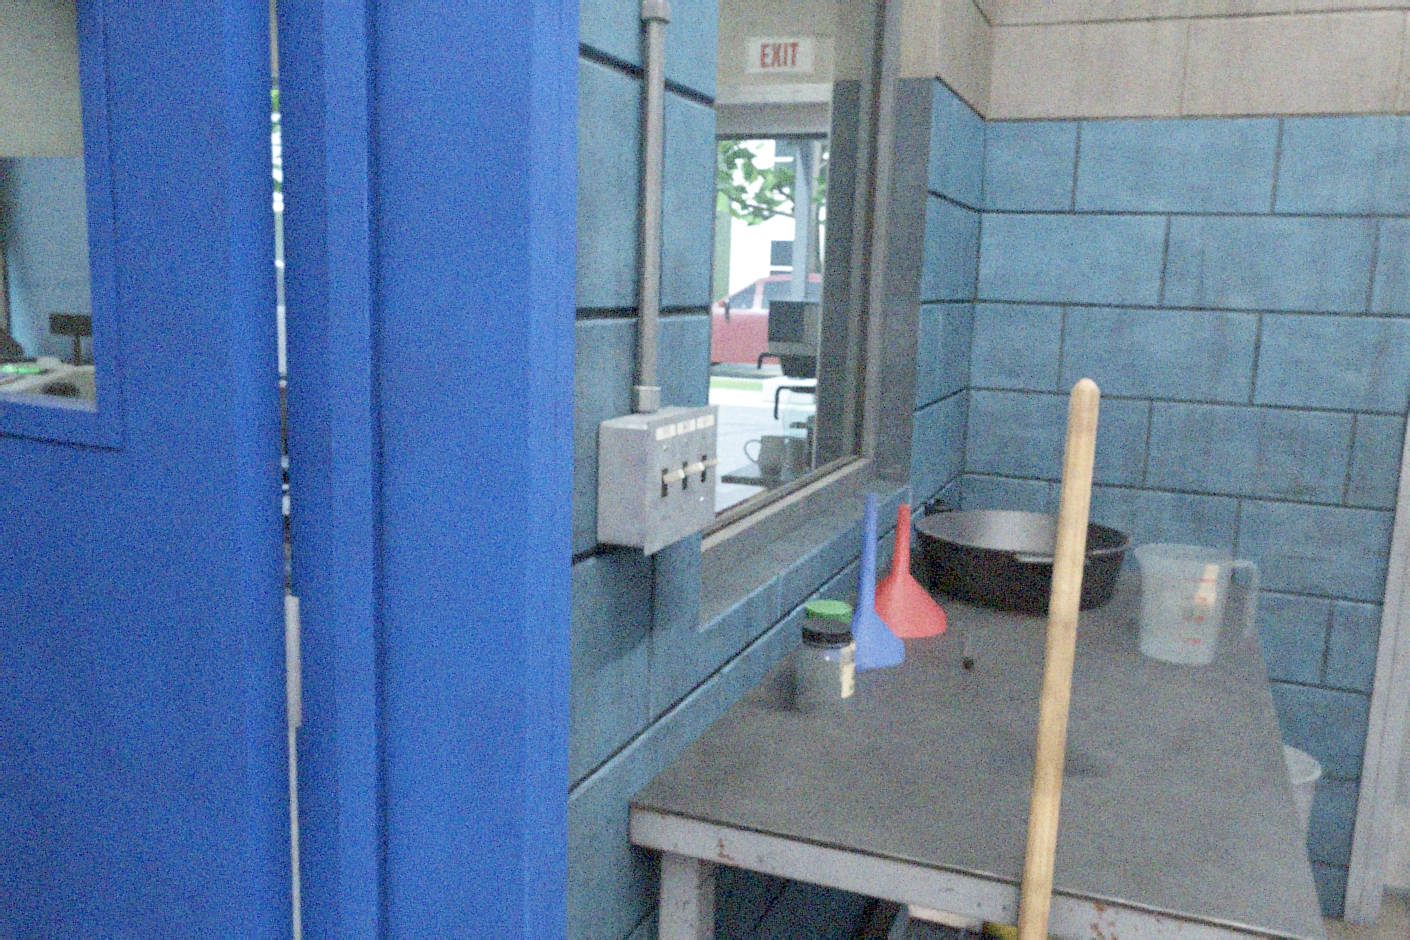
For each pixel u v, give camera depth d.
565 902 1.009
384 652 0.959
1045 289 2.733
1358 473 2.553
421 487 0.923
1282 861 1.065
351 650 0.953
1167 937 0.978
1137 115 2.611
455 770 0.950
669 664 1.214
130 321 0.958
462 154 0.869
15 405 1.036
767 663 1.529
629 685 1.125
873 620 1.598
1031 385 2.775
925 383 2.340
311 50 0.903
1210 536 2.679
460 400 0.899
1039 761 0.997
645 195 1.037
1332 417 2.556
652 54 1.017
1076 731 1.362
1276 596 2.647
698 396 1.221
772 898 1.648
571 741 1.021
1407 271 2.467
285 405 6.193
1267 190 2.540
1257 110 2.525
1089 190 2.669
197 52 0.885
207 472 0.940
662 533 1.035
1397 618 2.555
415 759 0.963
